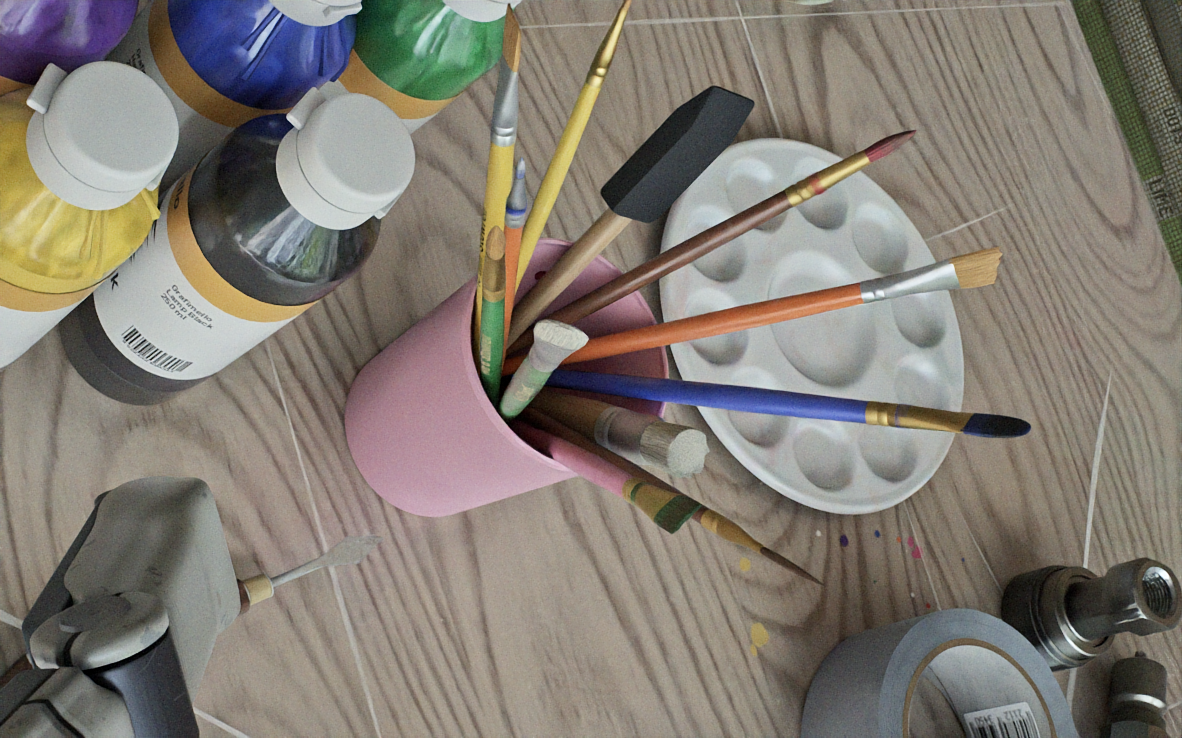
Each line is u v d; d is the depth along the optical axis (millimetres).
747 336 773
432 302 697
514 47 496
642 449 581
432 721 646
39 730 150
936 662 768
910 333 839
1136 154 2147
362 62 576
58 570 182
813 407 584
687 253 608
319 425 654
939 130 896
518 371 483
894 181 867
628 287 617
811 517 775
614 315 635
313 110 498
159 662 164
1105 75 2160
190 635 179
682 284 760
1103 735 828
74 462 599
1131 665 834
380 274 688
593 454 555
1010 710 765
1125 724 817
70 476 597
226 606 198
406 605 653
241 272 520
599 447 588
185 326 554
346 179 491
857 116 865
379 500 659
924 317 847
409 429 620
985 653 749
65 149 451
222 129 561
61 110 450
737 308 607
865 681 717
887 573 790
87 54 503
